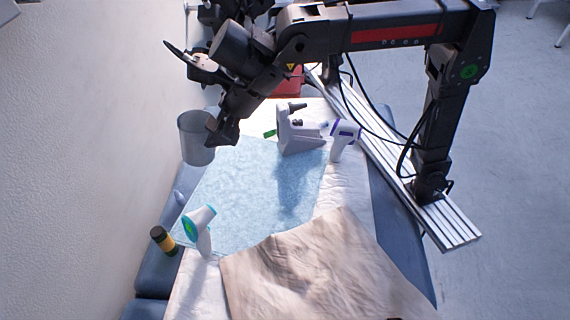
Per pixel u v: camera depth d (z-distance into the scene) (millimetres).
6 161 435
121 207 694
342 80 1067
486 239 1511
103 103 631
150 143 811
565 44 2555
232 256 701
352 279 641
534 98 2153
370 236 703
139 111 759
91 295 604
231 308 616
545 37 2653
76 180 563
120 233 691
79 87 567
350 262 666
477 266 1429
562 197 1623
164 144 886
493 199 1654
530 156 1822
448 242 654
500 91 2238
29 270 473
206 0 556
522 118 2035
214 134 484
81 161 574
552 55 2470
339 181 821
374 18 389
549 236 1491
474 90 2273
